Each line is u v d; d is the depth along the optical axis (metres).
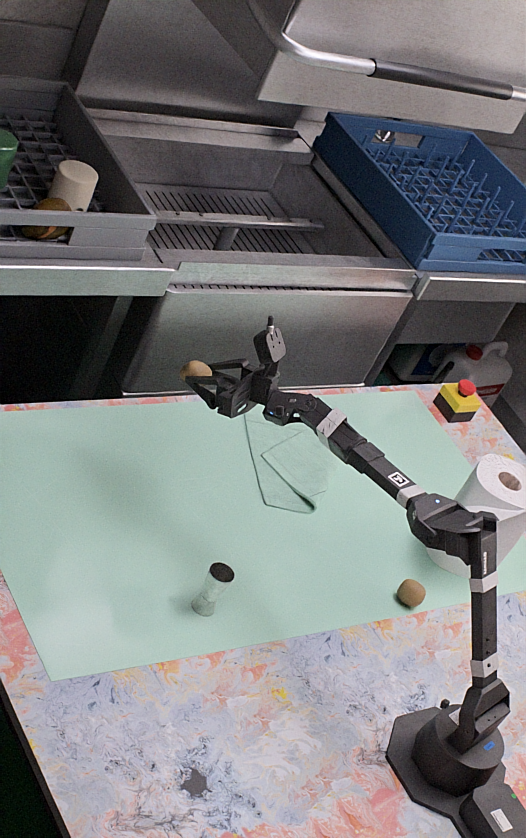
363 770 1.869
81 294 2.258
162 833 1.647
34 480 2.059
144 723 1.777
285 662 1.978
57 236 2.224
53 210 2.193
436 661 2.114
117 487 2.127
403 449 2.543
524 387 3.860
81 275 2.224
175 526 2.112
